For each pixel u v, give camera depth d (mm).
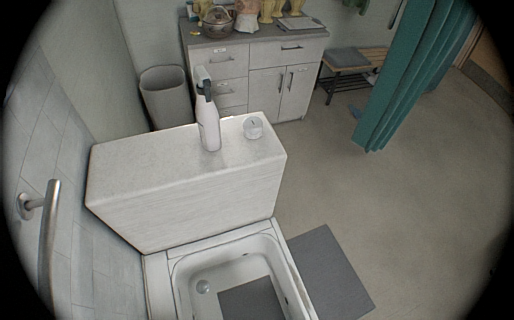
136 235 777
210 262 1083
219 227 966
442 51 1135
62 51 619
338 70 2094
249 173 715
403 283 1360
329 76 2617
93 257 555
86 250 532
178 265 914
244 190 789
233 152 706
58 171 496
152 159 669
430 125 2379
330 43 2263
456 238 1563
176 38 1736
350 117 2349
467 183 1903
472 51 3151
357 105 2488
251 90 1755
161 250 952
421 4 985
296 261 1422
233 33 1447
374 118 1570
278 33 1490
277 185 847
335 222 1611
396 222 1633
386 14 2183
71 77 667
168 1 1510
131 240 793
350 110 2417
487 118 2601
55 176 479
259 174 740
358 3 1922
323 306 1264
